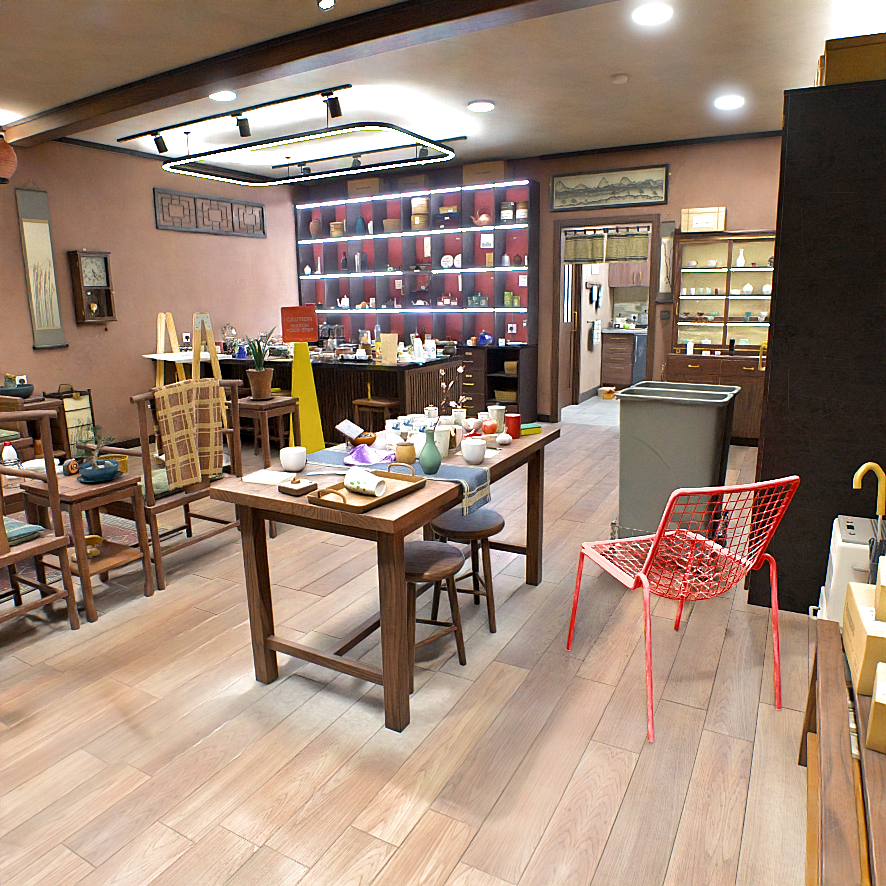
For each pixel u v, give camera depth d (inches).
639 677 89.51
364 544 141.19
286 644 86.40
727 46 140.24
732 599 112.09
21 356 201.02
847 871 37.48
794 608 106.34
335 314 313.51
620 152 239.83
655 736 77.08
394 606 74.93
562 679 89.55
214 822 64.78
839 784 44.70
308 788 69.65
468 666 93.29
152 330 243.16
